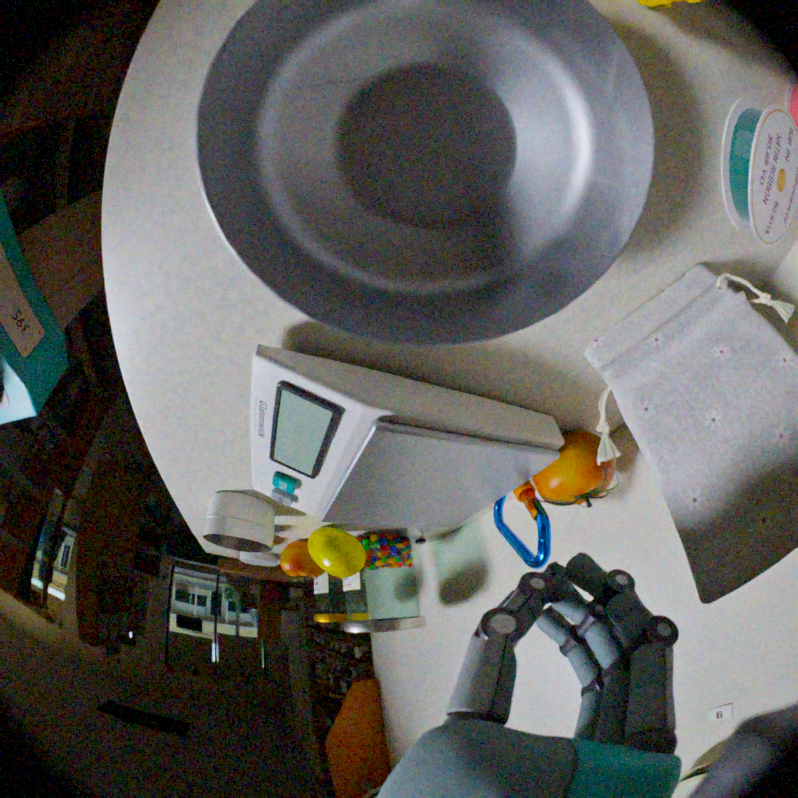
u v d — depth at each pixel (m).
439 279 0.093
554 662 0.191
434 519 0.224
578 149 0.056
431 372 0.148
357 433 0.130
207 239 0.079
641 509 0.184
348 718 0.351
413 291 0.093
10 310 0.074
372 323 0.081
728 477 0.066
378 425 0.120
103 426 1.395
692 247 0.090
